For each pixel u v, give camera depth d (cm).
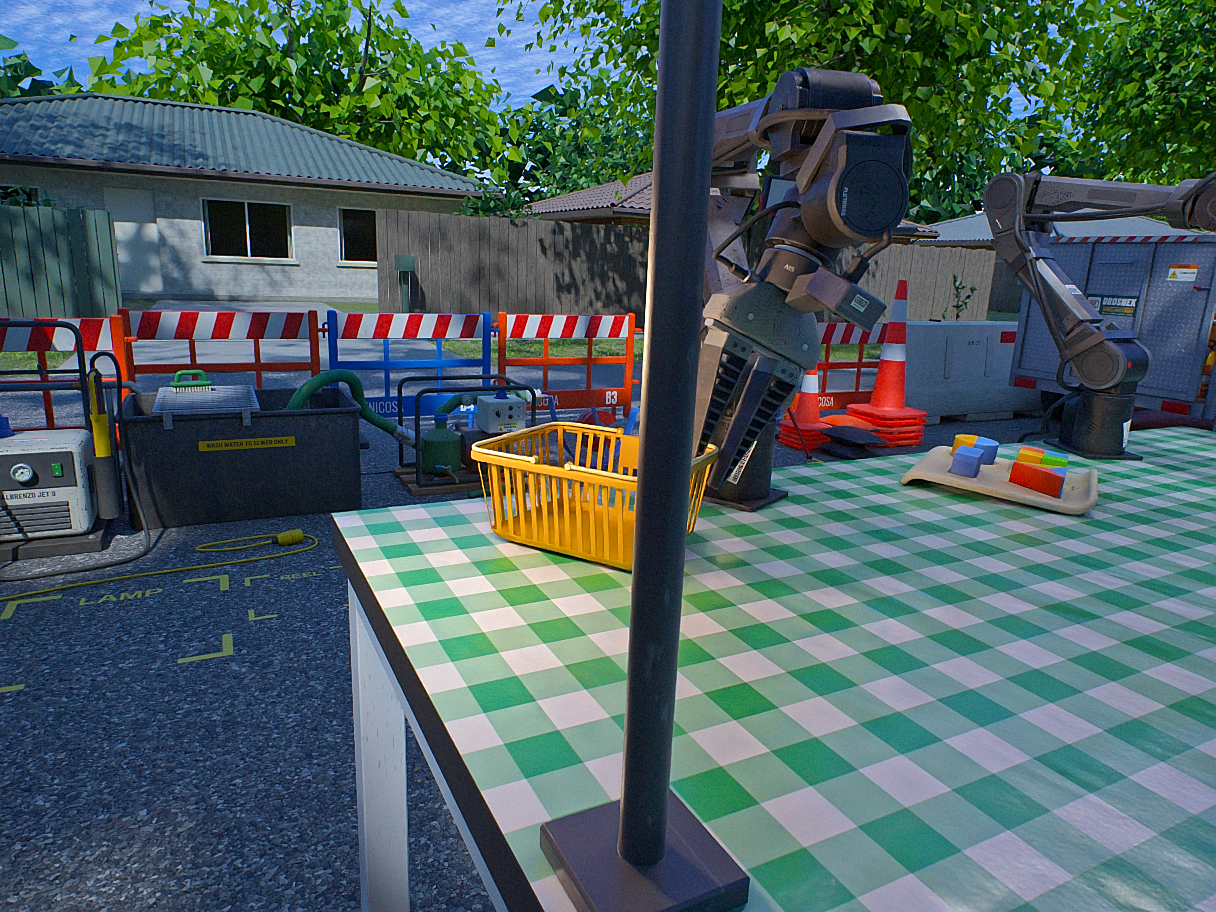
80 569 269.8
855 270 56.4
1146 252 496.2
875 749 38.9
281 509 334.5
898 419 516.0
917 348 594.4
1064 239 541.3
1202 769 38.4
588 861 29.2
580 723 40.0
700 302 24.6
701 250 24.1
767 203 440.4
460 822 42.0
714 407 63.7
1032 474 83.6
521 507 61.9
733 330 62.0
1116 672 47.6
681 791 35.1
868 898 29.5
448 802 44.1
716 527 71.2
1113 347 102.4
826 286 56.7
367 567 58.8
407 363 477.7
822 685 44.7
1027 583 61.1
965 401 616.8
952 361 613.4
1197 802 35.9
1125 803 35.6
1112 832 33.7
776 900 29.3
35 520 281.1
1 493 274.7
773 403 65.5
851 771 37.1
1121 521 78.2
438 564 59.9
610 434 71.3
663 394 24.9
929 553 66.8
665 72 22.9
